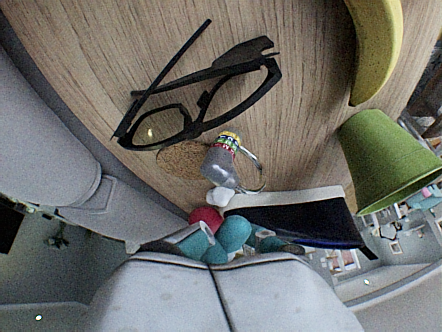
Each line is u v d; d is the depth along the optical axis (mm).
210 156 149
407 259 2792
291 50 140
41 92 158
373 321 1192
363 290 2499
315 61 148
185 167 240
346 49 141
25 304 1115
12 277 1189
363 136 176
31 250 1738
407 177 114
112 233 246
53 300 1569
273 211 319
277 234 291
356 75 136
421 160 116
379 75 122
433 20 115
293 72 155
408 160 123
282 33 129
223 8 113
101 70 133
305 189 367
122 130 131
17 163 100
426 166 110
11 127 94
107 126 181
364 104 193
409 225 3008
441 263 1740
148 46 126
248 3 112
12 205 1720
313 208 335
